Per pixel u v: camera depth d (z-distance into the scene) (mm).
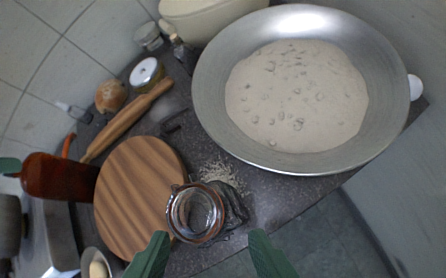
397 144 322
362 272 755
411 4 114
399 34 167
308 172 180
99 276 262
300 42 268
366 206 660
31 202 340
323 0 245
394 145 334
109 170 315
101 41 353
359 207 739
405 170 335
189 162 304
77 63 359
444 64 126
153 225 254
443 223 255
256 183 258
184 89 347
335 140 218
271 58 270
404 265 519
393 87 172
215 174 283
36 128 412
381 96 191
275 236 970
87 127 459
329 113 219
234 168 274
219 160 286
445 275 272
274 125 250
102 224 294
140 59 440
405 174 341
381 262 727
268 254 105
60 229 325
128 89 421
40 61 288
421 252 378
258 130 262
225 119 271
